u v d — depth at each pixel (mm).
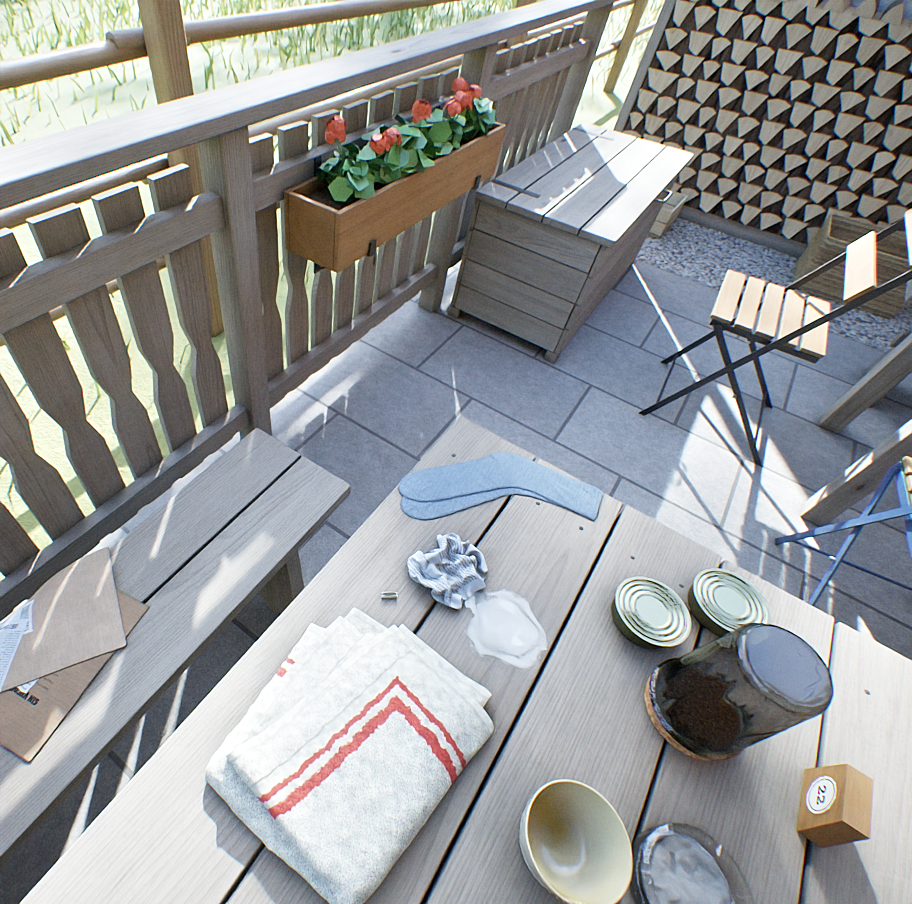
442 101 1621
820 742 606
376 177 1314
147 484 1402
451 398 2025
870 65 2410
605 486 1795
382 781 519
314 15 1865
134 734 1223
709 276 2778
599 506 796
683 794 557
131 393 1243
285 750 532
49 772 786
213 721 574
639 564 735
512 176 2054
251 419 1629
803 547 1686
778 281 2794
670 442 1953
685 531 1696
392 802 508
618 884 458
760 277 2809
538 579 710
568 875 498
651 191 2055
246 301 1318
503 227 1978
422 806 512
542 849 512
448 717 556
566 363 2212
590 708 607
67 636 907
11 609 1224
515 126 2260
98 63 1391
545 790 508
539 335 2163
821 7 2414
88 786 1153
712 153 2918
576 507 787
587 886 483
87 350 1084
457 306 2323
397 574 702
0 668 866
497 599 688
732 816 547
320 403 1961
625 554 744
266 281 1434
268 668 614
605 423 1994
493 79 1818
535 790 550
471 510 777
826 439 2021
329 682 579
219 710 581
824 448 1988
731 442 1975
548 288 2017
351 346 2188
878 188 2613
